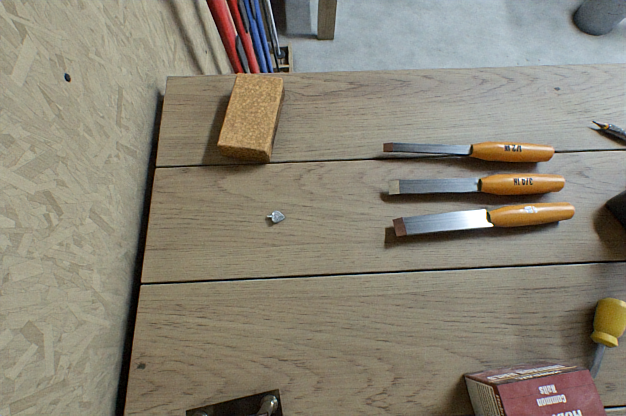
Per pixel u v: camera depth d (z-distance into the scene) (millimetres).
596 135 475
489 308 390
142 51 468
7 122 247
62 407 290
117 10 407
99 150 359
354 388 359
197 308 385
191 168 447
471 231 422
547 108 490
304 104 486
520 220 403
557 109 489
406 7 1797
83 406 316
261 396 343
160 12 536
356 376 363
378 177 447
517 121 481
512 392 298
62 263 297
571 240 420
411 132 472
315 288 395
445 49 1699
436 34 1733
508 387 299
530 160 442
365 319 384
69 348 301
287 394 356
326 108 484
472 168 454
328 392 357
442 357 371
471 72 511
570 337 380
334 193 438
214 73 865
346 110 483
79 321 316
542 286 400
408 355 371
